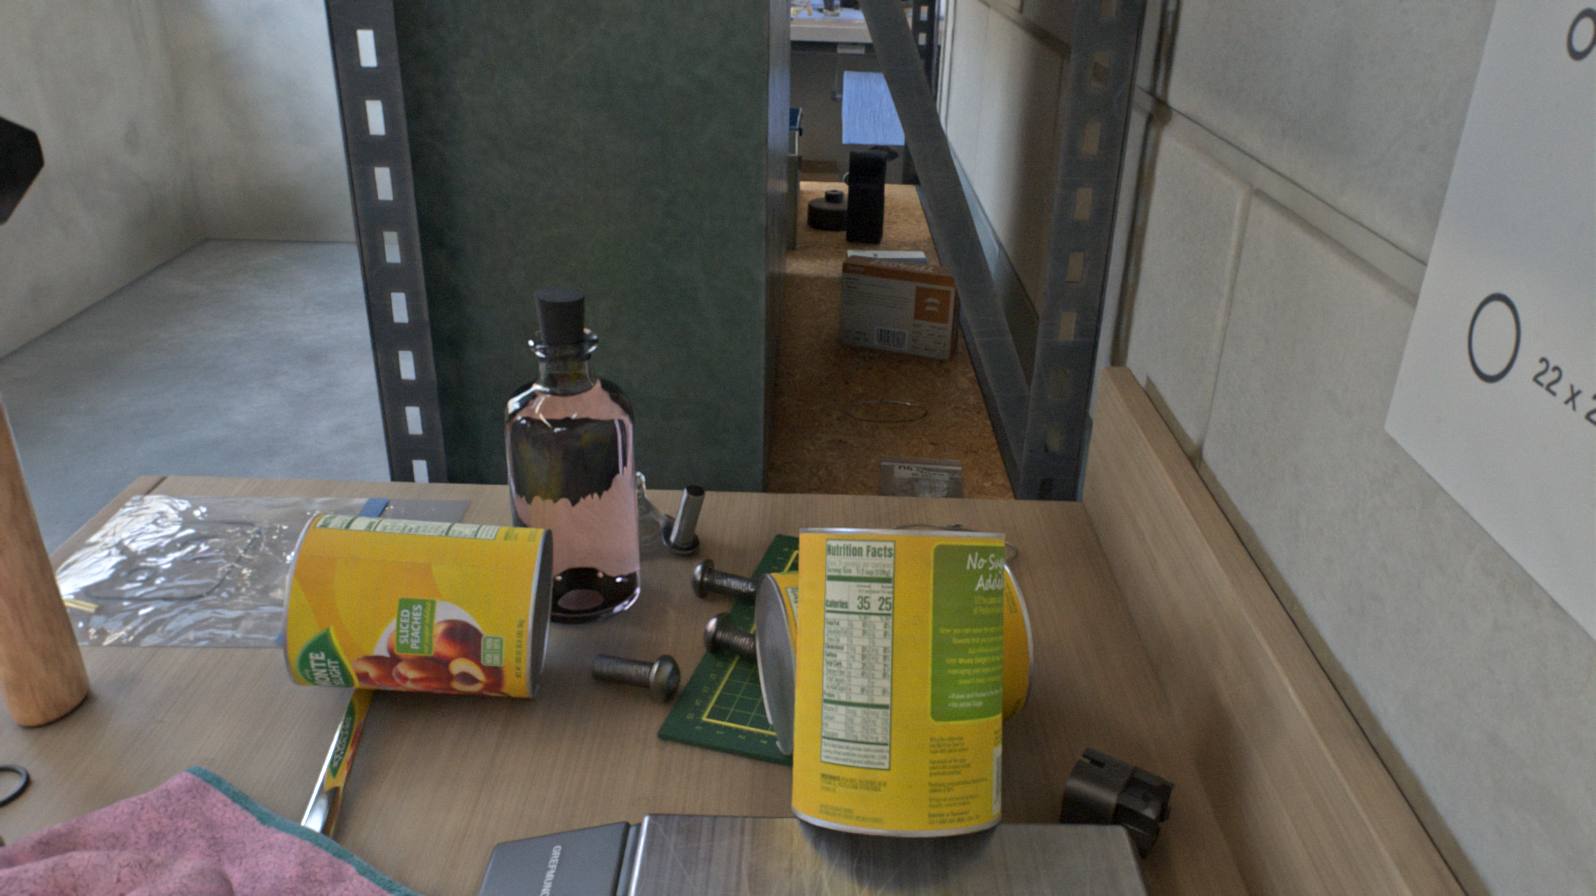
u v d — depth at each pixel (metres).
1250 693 0.436
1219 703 0.468
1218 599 0.473
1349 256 0.430
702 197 0.719
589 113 0.698
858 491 0.886
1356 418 0.418
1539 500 0.307
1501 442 0.325
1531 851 0.309
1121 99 0.648
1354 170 0.426
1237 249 0.546
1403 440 0.380
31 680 0.486
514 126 0.701
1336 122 0.442
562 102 0.695
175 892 0.344
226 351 3.277
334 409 2.942
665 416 0.784
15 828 0.443
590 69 0.687
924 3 1.696
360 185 0.672
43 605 0.484
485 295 0.748
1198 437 0.591
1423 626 0.368
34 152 0.453
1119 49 0.637
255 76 4.031
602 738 0.503
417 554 0.490
